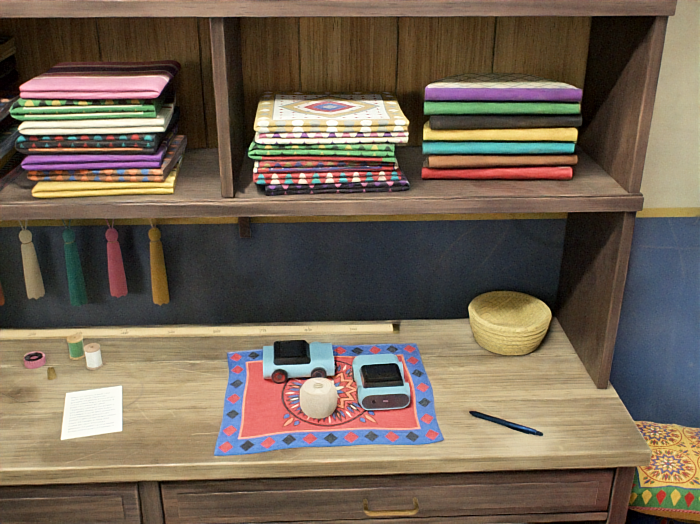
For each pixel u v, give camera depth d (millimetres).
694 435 1806
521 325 1775
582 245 1634
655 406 1961
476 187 1414
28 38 1513
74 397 1531
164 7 1214
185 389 1559
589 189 1407
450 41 1554
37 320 1779
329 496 1419
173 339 1732
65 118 1311
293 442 1409
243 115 1564
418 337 1744
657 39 1283
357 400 1513
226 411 1491
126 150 1341
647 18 1299
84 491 1393
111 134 1335
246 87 1572
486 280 1792
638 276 1807
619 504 1466
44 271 1730
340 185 1374
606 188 1412
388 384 1494
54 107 1304
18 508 1397
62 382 1579
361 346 1706
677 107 1646
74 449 1391
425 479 1419
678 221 1754
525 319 1771
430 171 1438
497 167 1443
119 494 1400
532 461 1389
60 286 1747
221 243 1723
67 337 1650
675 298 1836
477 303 1750
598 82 1526
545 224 1742
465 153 1422
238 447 1395
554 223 1742
